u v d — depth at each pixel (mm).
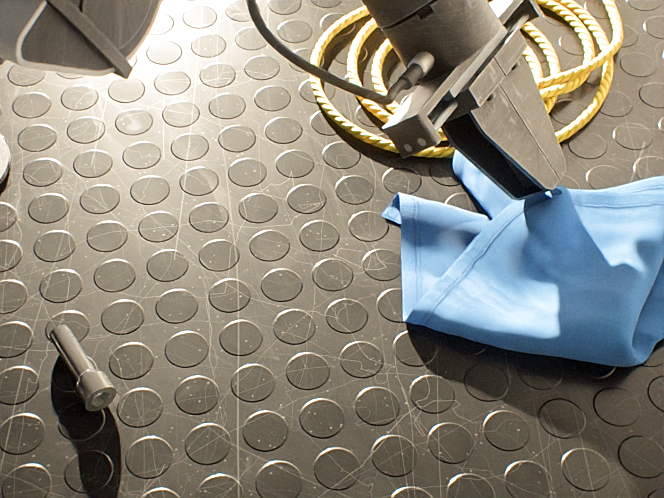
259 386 633
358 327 658
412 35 632
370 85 784
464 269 674
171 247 694
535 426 618
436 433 615
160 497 591
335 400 627
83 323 659
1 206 714
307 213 712
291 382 634
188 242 697
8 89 778
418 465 603
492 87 642
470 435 615
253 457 605
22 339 652
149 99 774
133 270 683
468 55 631
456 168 727
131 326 658
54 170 733
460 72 635
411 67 625
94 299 669
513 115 660
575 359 637
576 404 627
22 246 694
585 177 732
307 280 679
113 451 608
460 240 690
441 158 742
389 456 606
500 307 654
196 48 806
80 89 779
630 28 820
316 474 600
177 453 607
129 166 736
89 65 414
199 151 744
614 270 661
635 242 668
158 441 611
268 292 673
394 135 618
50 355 645
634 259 658
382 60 793
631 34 816
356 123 761
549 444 612
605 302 637
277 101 774
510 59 659
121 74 434
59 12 384
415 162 739
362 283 678
